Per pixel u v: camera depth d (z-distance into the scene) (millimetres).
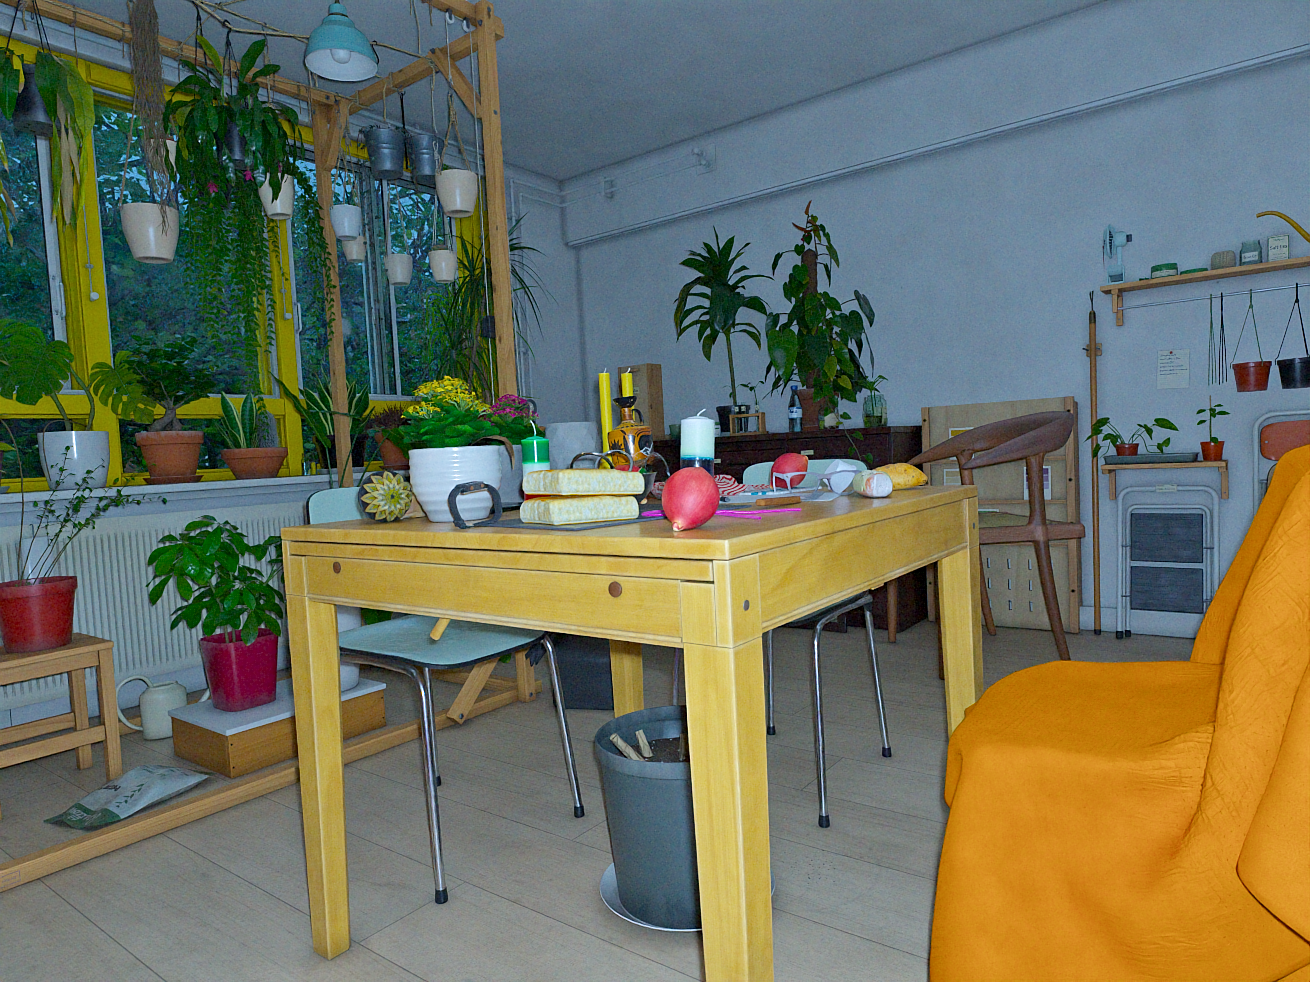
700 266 3970
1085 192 3355
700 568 886
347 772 2291
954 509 1477
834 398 3628
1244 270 2959
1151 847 898
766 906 920
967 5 3144
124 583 2932
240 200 2553
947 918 980
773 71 3613
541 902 1569
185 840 1917
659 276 4673
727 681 874
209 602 2480
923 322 3791
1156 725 1020
